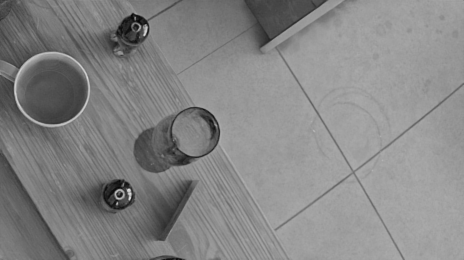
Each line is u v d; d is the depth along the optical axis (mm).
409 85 1861
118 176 975
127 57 1005
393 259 1772
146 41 1010
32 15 1014
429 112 1848
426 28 1893
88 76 999
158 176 975
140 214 965
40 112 979
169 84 999
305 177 1812
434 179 1813
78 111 943
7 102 991
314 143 1829
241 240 960
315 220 1791
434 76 1867
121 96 995
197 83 1854
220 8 1892
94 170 976
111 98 994
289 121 1839
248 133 1831
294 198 1801
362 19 1894
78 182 972
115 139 984
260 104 1846
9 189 1004
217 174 977
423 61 1875
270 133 1832
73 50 1006
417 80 1864
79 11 1016
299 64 1867
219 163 979
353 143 1829
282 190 1805
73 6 1017
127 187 887
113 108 992
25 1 1018
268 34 1779
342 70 1866
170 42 1873
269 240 960
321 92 1854
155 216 965
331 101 1850
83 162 977
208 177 976
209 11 1890
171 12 1888
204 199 970
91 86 997
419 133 1837
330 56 1873
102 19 1014
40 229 994
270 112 1842
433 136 1835
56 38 1008
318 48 1876
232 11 1891
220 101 1846
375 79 1863
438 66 1873
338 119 1841
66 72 974
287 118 1840
